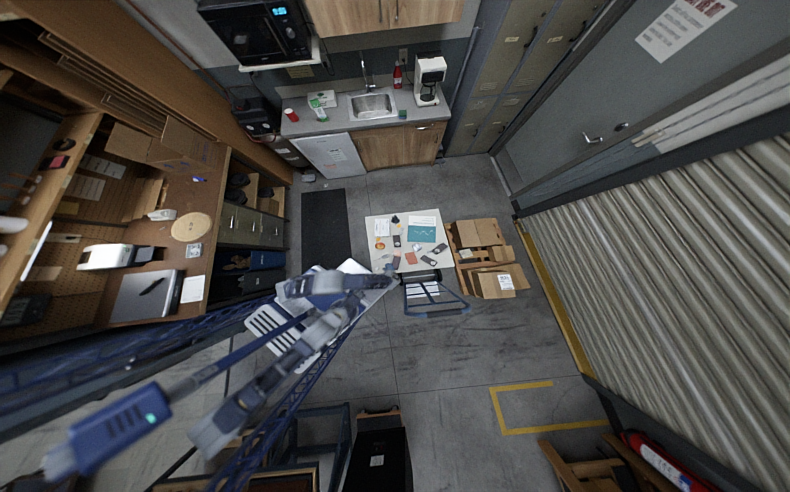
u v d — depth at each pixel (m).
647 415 1.159
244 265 1.642
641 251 1.026
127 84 0.980
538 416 1.483
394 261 1.190
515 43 1.112
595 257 1.277
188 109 1.217
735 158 0.699
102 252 1.034
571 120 1.337
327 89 1.569
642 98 0.964
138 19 1.037
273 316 0.875
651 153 0.942
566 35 1.099
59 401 0.574
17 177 0.872
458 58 1.440
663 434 1.071
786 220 0.627
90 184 1.142
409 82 1.589
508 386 1.557
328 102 1.496
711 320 0.833
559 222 1.500
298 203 2.254
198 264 1.142
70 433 0.250
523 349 1.641
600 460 1.308
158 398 0.306
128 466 1.492
